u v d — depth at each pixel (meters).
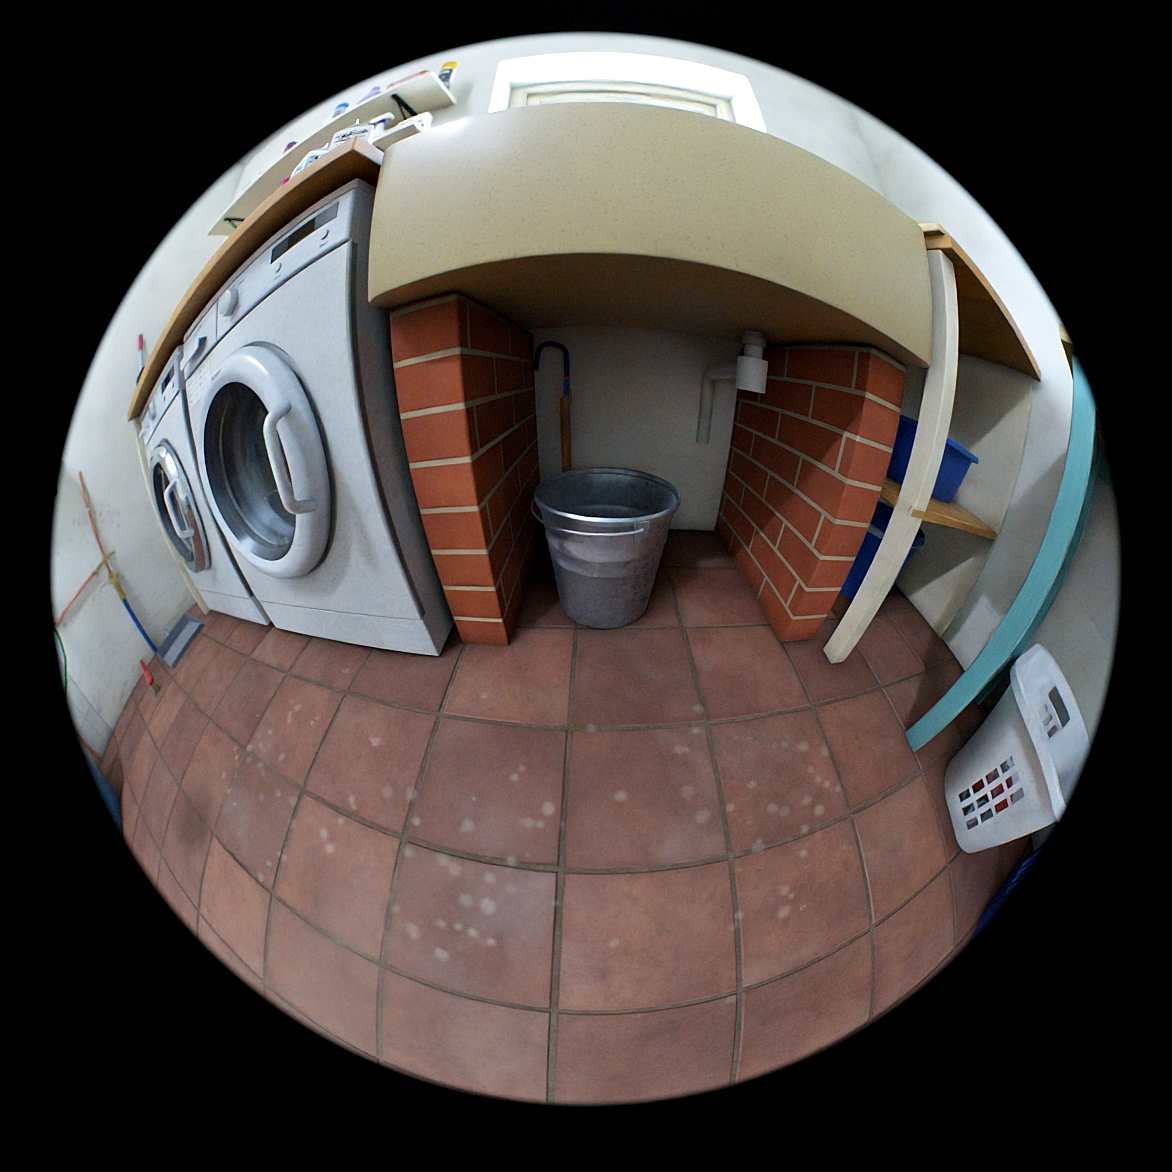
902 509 0.332
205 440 0.227
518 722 0.467
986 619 0.333
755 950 0.132
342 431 0.302
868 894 0.130
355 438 0.309
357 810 0.292
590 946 0.177
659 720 0.467
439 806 0.332
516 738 0.441
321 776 0.319
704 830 0.307
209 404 0.190
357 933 0.120
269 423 0.207
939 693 0.375
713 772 0.381
